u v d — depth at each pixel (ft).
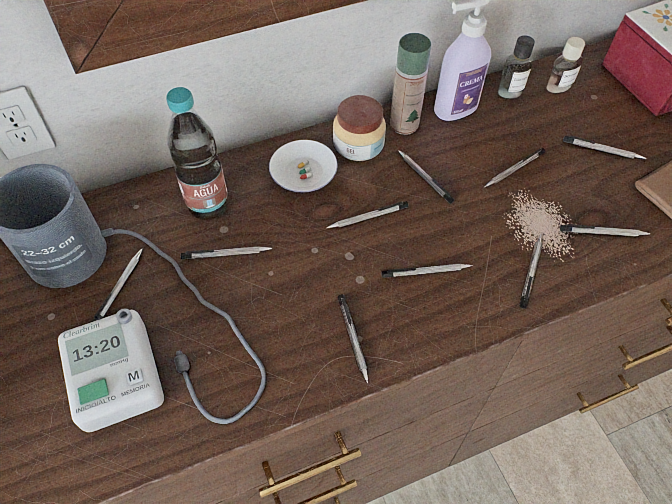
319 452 3.149
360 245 3.053
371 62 3.446
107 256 3.016
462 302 2.877
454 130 3.485
